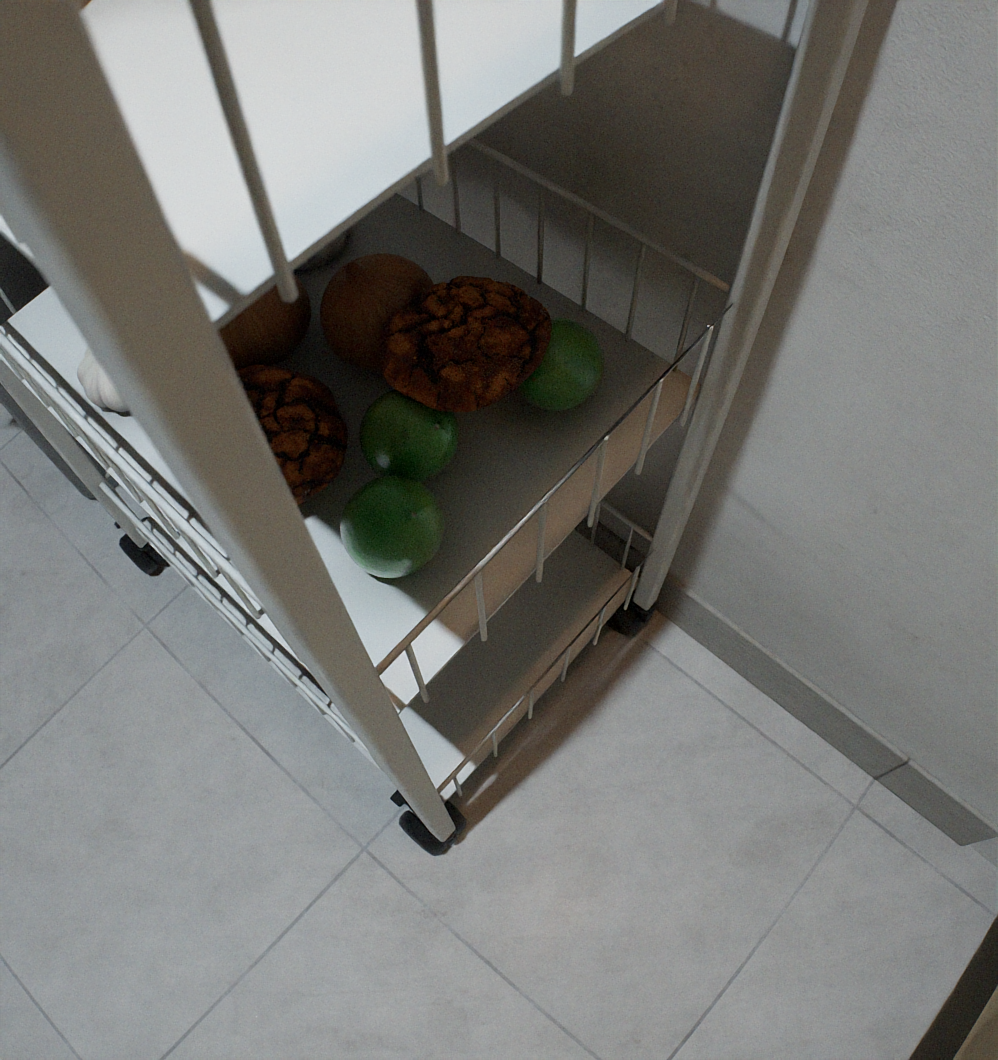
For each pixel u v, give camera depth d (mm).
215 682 848
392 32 207
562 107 468
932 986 695
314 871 764
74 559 914
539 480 489
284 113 192
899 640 608
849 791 782
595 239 536
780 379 508
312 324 546
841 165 370
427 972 721
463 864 765
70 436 679
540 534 413
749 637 773
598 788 793
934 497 480
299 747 817
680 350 503
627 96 429
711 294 498
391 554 422
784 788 786
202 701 839
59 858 768
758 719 818
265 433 465
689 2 360
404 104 192
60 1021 698
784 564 651
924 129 326
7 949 727
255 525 187
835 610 644
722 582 743
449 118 189
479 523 478
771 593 696
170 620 880
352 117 191
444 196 617
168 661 859
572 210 531
